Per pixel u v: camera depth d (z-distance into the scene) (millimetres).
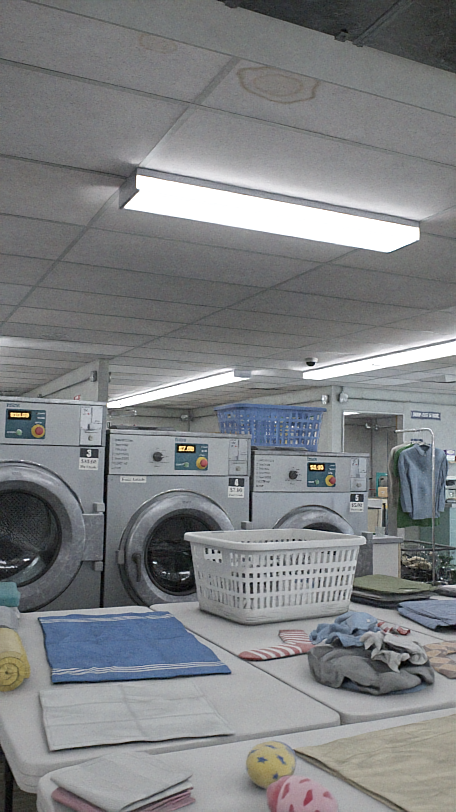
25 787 1170
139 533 3485
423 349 6115
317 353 6670
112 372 8318
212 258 3677
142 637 1999
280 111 2145
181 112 2162
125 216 3081
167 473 3627
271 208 2779
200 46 1812
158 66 1913
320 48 1794
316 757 1178
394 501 6235
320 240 3086
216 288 4302
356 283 4124
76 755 1199
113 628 2104
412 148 2376
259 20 1685
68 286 4317
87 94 2064
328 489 4007
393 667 1551
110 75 1961
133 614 2306
